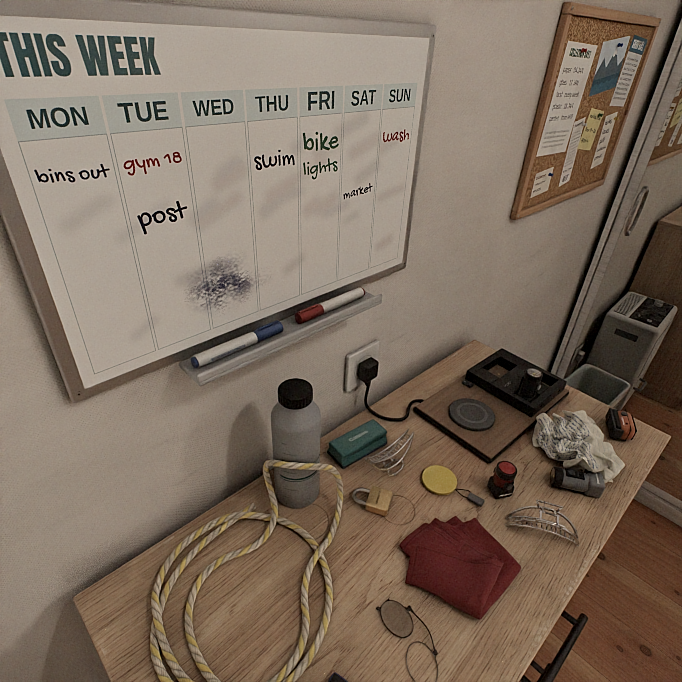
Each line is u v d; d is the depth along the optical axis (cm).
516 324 138.9
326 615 58.3
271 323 61.4
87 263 44.1
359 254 71.7
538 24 80.6
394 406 93.3
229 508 71.9
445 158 78.5
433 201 81.5
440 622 59.1
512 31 76.3
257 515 69.6
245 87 47.5
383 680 53.5
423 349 103.4
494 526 71.1
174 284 51.6
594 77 101.9
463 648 56.7
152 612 57.0
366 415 90.8
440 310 101.0
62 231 41.4
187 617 57.4
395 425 88.8
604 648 135.5
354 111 58.8
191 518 72.8
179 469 66.3
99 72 38.3
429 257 88.6
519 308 134.8
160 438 61.4
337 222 65.3
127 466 59.5
